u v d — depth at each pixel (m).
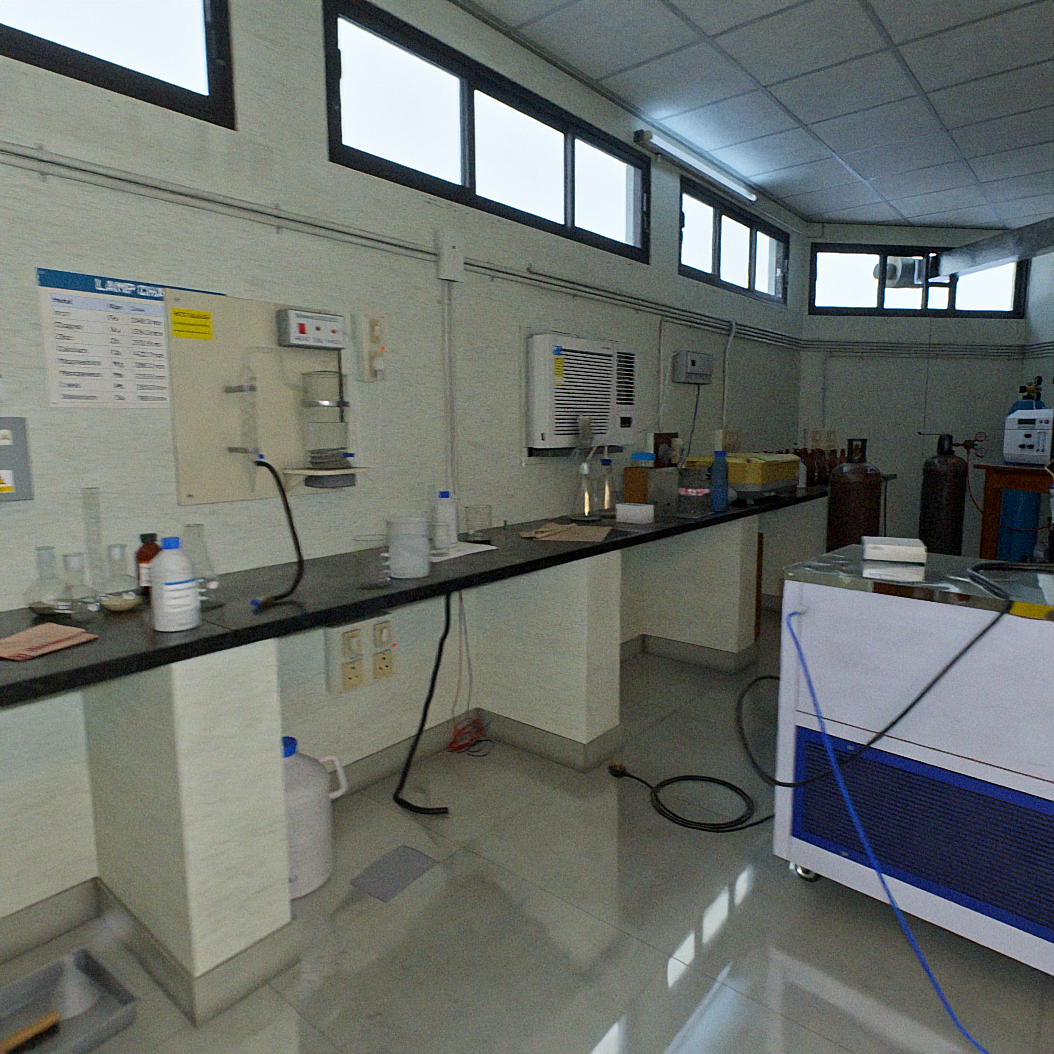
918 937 1.620
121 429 1.671
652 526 2.691
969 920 1.441
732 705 2.955
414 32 2.238
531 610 2.479
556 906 1.732
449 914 1.706
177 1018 1.412
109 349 1.635
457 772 2.401
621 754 2.524
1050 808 1.324
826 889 1.788
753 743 2.604
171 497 1.771
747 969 1.529
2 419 1.426
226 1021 1.404
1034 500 4.996
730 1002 1.442
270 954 1.500
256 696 1.440
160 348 1.720
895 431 5.251
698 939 1.618
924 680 1.456
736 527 3.250
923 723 1.466
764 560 4.442
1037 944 1.361
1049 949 1.348
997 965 1.535
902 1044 1.342
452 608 2.562
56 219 1.538
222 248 1.821
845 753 1.589
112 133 1.608
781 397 4.833
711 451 4.075
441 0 2.306
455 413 2.467
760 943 1.605
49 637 1.293
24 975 1.525
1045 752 1.322
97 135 1.586
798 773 1.668
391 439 2.289
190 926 1.377
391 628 2.270
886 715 1.516
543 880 1.831
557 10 2.387
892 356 5.149
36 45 1.495
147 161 1.669
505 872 1.864
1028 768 1.343
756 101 3.077
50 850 1.625
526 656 2.517
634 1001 1.446
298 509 2.048
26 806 1.581
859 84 2.927
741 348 4.279
